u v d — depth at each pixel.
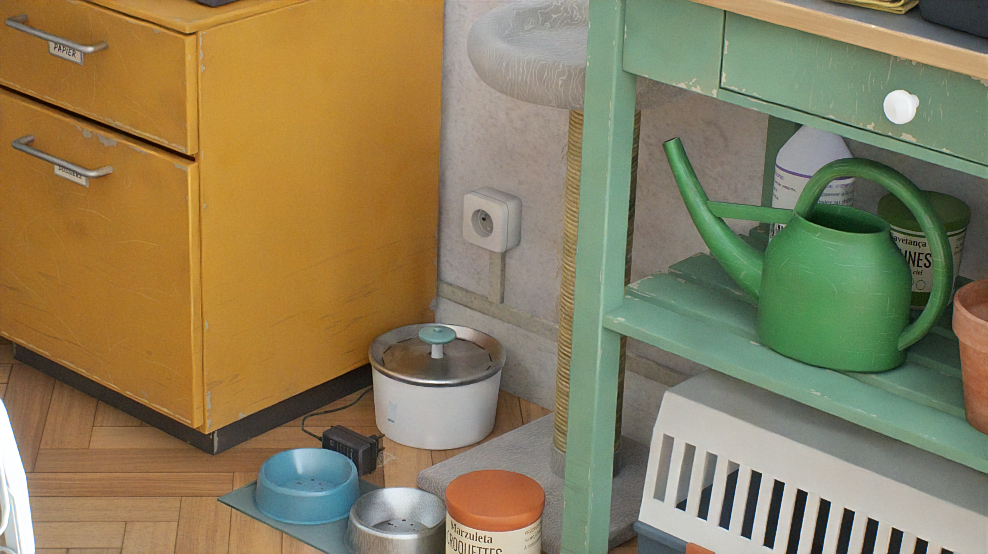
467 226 3.130
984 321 2.192
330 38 2.913
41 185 3.005
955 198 2.545
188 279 2.855
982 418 2.247
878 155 2.700
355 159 3.017
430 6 3.042
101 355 3.024
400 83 3.041
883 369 2.370
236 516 2.862
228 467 2.978
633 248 2.995
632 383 3.049
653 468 2.590
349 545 2.792
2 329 3.161
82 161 2.931
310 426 3.091
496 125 3.096
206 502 2.892
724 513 2.751
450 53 3.115
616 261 2.474
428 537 2.758
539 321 3.133
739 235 2.705
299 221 2.969
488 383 3.031
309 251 3.001
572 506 2.593
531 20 2.786
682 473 2.650
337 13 2.910
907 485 2.390
